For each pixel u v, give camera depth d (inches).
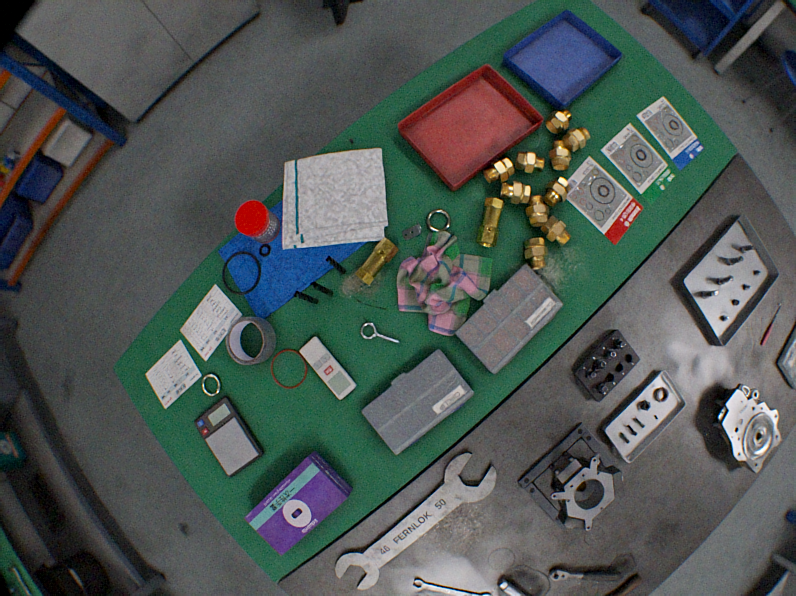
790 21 58.29
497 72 39.60
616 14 73.72
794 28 58.75
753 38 55.73
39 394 71.65
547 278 38.15
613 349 36.72
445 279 36.87
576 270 38.18
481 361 37.01
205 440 37.37
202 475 37.80
